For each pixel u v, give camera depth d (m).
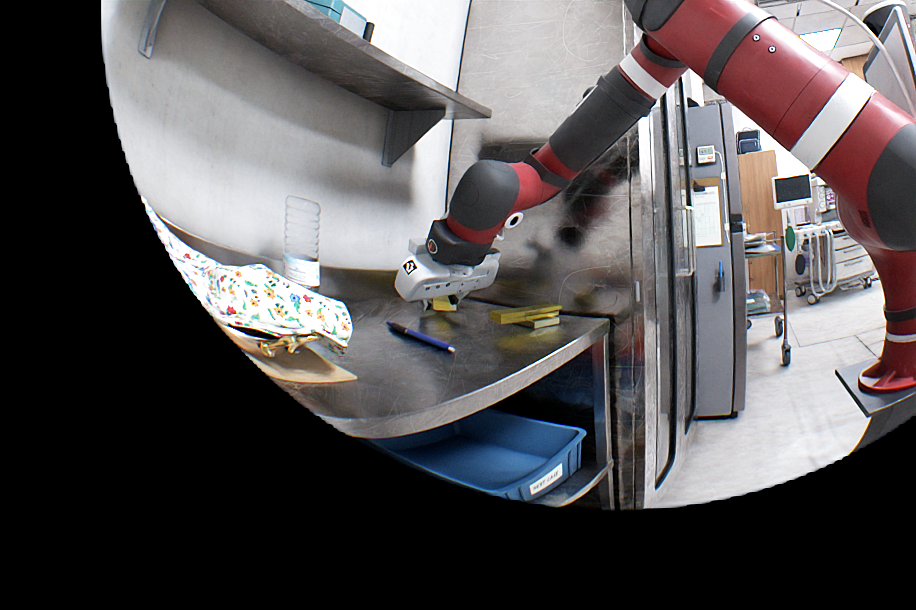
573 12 0.991
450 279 0.534
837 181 0.331
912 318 0.314
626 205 0.734
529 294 0.683
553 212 0.764
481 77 0.976
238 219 0.345
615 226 0.719
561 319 0.592
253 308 0.152
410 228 0.705
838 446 0.494
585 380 0.558
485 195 0.533
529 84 0.928
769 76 0.381
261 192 0.409
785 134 0.368
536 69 0.942
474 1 1.106
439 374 0.272
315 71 0.566
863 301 2.553
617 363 0.568
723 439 0.889
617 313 0.626
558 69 0.926
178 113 0.298
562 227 0.743
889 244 0.296
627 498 0.311
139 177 0.160
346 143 0.615
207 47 0.376
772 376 1.521
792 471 0.412
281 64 0.514
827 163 0.335
